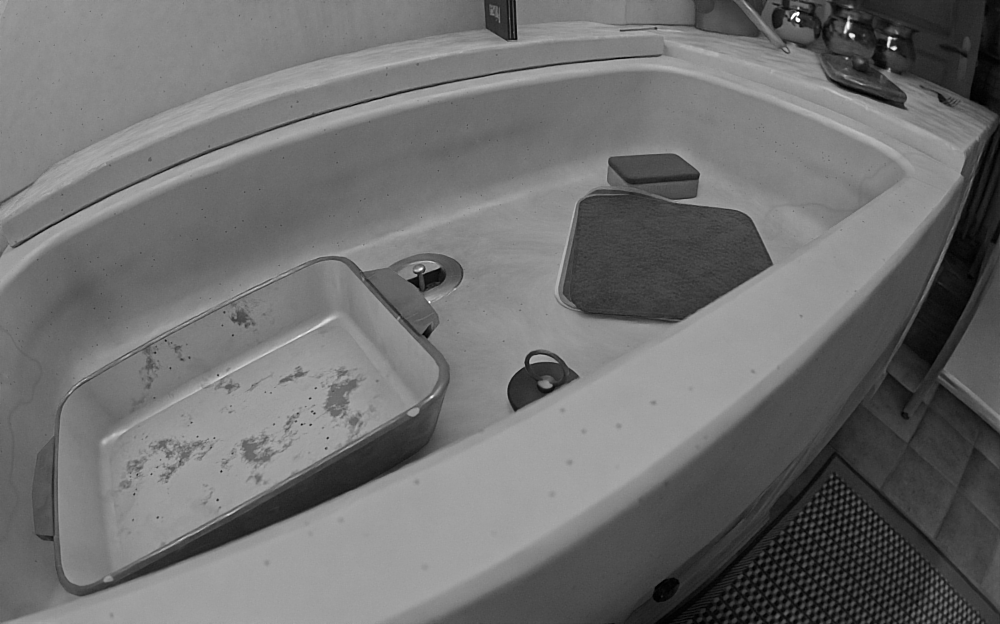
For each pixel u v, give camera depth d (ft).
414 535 0.365
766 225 1.542
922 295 3.007
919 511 2.786
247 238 1.309
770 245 1.440
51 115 1.166
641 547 0.505
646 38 1.851
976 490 2.740
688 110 1.817
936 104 1.616
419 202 1.572
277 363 1.096
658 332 1.149
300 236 1.402
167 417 0.957
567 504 0.382
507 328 1.188
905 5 4.162
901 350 4.243
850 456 3.359
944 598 2.124
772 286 0.598
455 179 1.604
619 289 1.242
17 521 0.561
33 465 0.705
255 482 0.835
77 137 1.288
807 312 0.550
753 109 1.546
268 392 1.023
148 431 0.920
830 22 2.190
